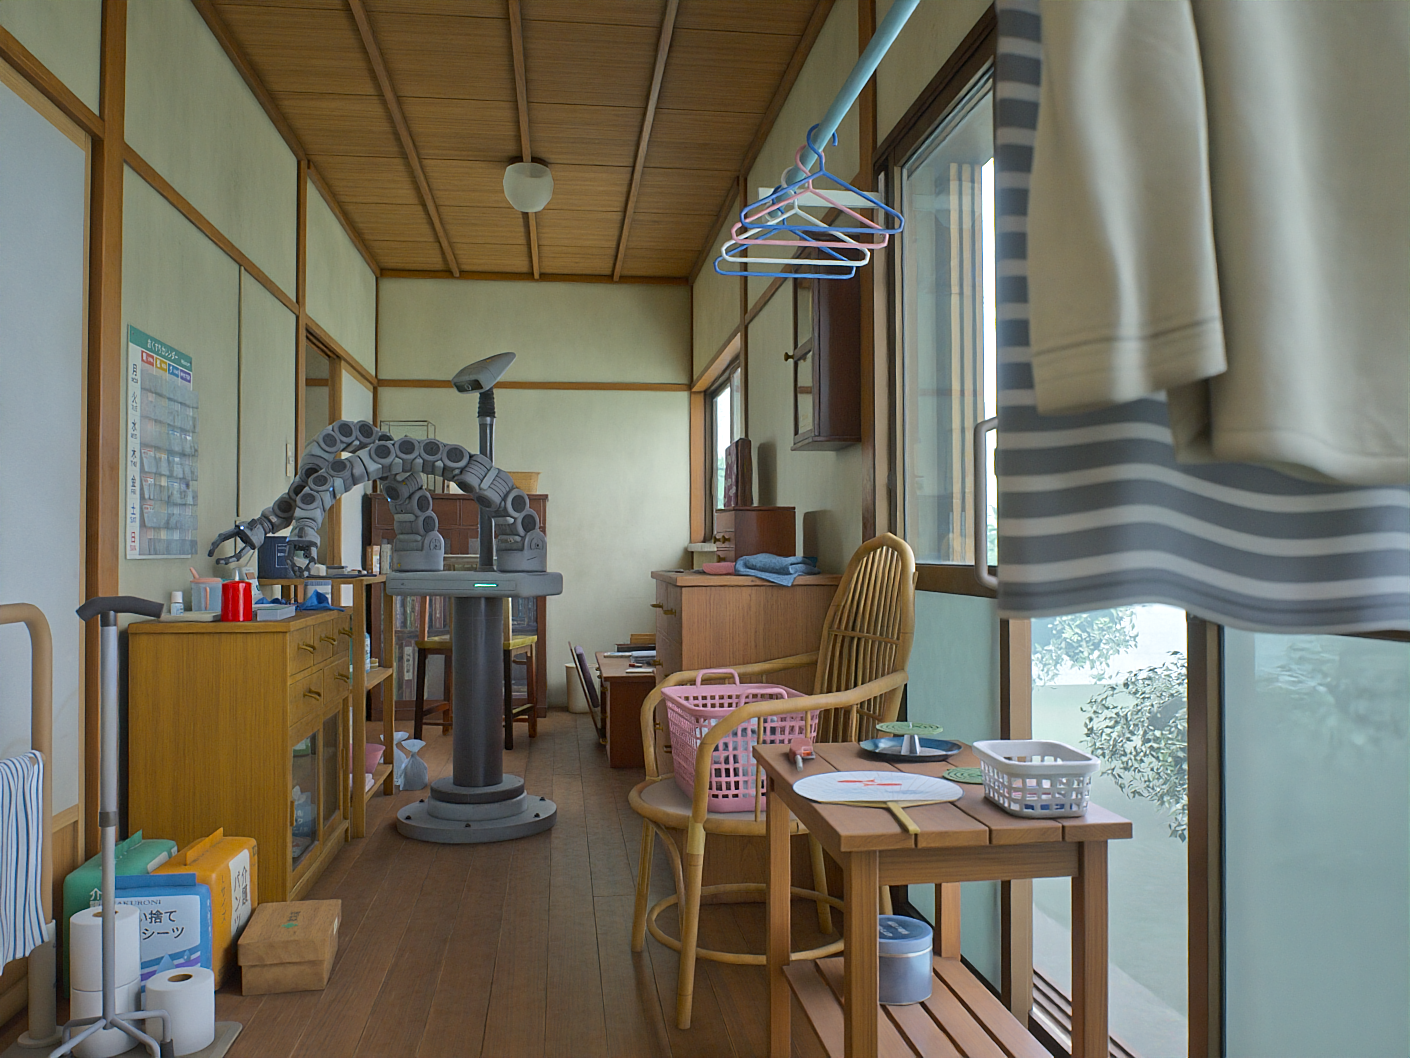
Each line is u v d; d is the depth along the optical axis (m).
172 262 3.083
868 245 2.295
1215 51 0.596
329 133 4.378
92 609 1.860
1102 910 1.470
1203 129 0.592
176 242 3.114
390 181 4.950
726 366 5.832
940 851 1.452
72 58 2.431
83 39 2.486
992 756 1.513
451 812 3.626
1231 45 0.594
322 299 5.050
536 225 5.637
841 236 2.434
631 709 4.753
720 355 5.507
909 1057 1.614
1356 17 0.625
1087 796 1.479
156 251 2.958
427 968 2.457
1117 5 0.589
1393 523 0.750
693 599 2.914
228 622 2.725
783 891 1.979
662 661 3.456
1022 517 0.722
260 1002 2.265
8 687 2.174
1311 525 0.751
